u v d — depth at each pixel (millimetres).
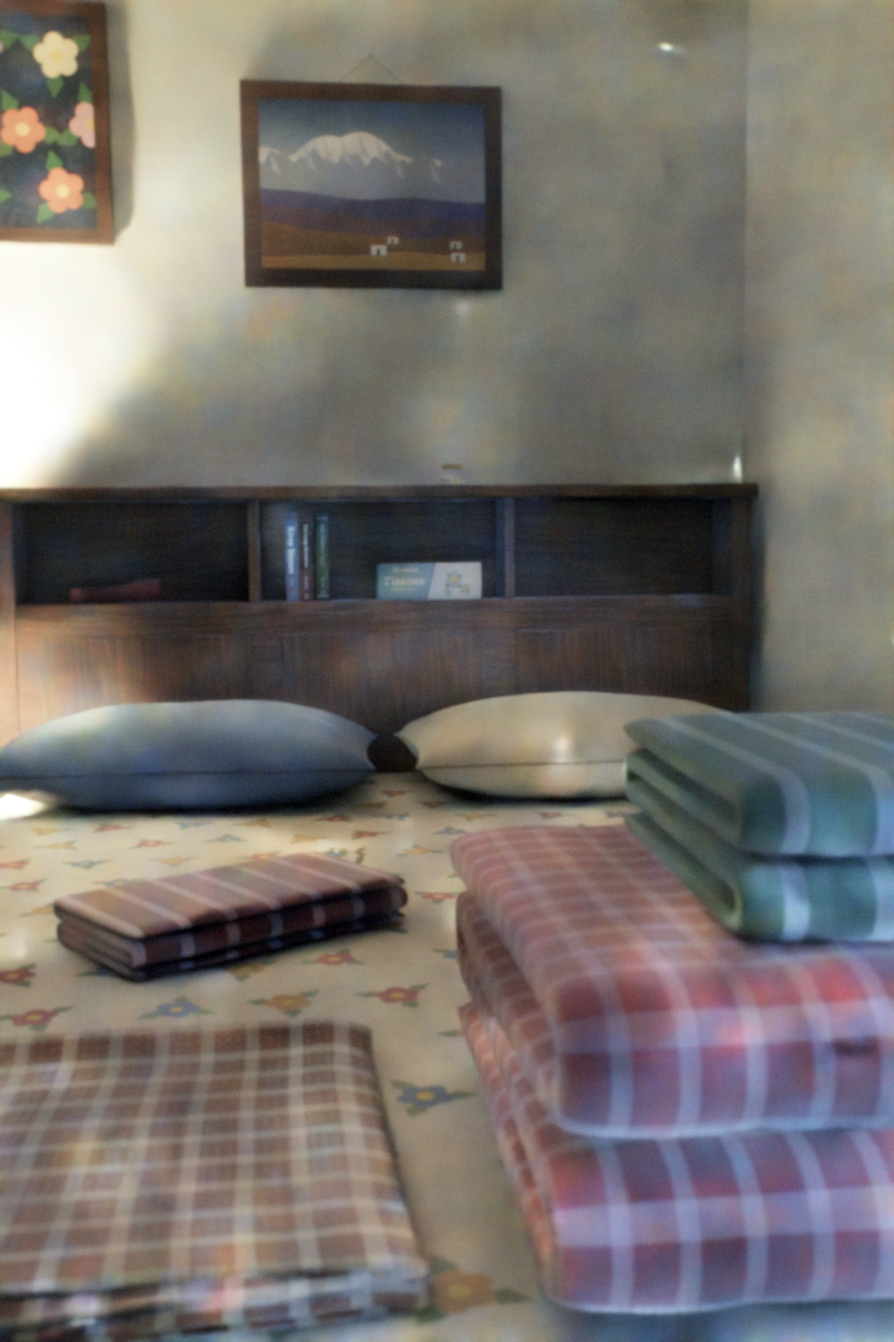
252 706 2155
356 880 1401
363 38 2514
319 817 2005
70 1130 866
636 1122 649
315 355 2551
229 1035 1007
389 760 2484
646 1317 682
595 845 982
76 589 2448
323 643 2449
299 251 2514
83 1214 755
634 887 851
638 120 2580
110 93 2474
